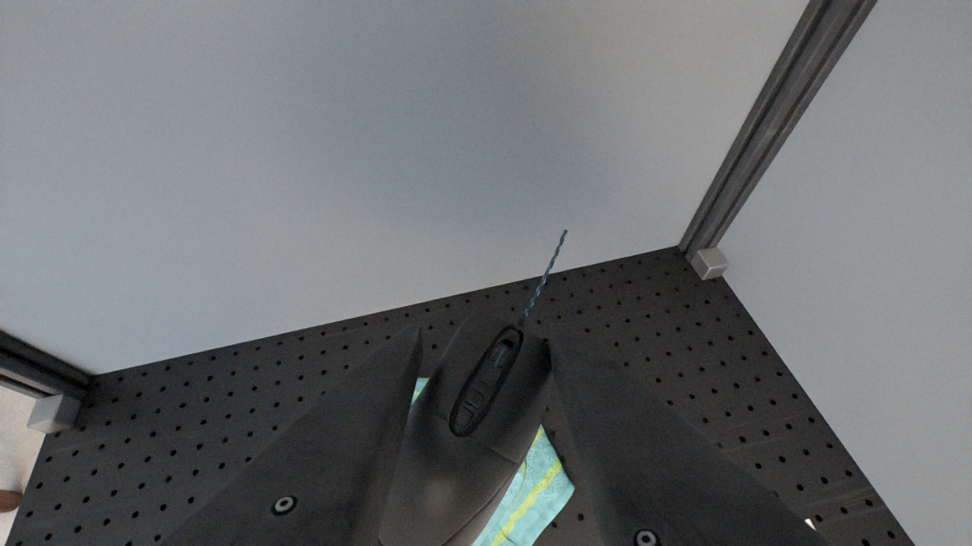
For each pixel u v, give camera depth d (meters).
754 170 0.430
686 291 0.520
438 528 0.116
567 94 0.337
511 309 0.523
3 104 0.251
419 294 0.512
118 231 0.340
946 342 0.305
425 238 0.434
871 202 0.336
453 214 0.415
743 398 0.440
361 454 0.083
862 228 0.347
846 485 0.390
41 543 0.390
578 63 0.318
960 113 0.270
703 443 0.084
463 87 0.311
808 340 0.423
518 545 0.369
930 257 0.304
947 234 0.291
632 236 0.520
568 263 0.535
